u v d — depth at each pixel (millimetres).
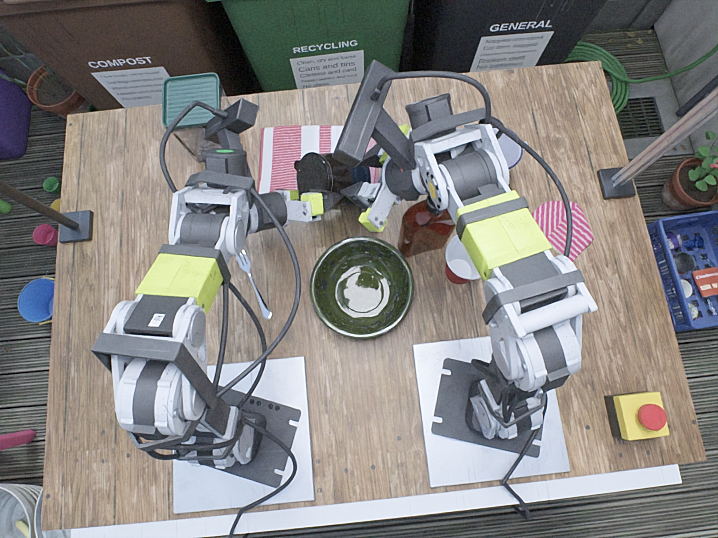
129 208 869
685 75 1828
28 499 1361
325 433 761
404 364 787
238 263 838
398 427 761
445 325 803
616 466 739
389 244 782
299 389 768
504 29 1179
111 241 853
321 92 925
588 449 747
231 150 605
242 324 810
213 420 527
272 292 823
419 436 757
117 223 862
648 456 742
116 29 1052
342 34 1129
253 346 800
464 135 507
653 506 1507
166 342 407
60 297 828
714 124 1706
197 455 592
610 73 1901
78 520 733
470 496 735
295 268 551
